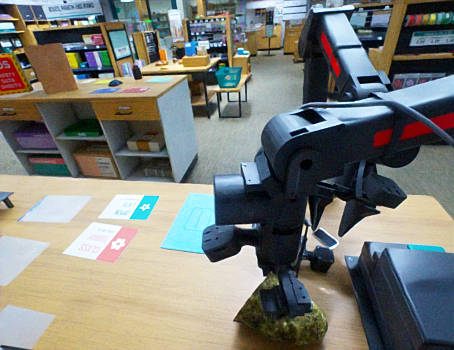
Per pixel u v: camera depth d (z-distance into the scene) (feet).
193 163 8.306
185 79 7.279
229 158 8.692
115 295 1.496
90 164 7.312
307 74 1.963
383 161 1.128
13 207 2.333
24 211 2.268
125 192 2.412
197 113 13.107
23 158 7.676
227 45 16.961
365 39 11.720
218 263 1.638
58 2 26.923
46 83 6.382
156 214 2.102
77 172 7.673
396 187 1.174
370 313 1.293
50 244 1.893
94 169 7.396
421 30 6.987
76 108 7.423
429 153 8.028
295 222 0.918
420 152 8.121
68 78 6.592
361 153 0.781
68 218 2.140
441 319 0.900
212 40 17.741
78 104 7.331
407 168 7.393
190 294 1.467
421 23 6.660
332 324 1.273
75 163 7.582
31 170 7.945
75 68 12.699
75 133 6.760
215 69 17.714
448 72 7.455
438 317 0.907
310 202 1.502
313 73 1.912
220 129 11.006
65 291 1.543
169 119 6.276
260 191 0.865
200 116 12.668
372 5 11.709
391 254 1.149
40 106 6.386
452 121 0.750
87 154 7.106
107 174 7.396
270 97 14.653
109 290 1.527
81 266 1.697
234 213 0.857
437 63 7.356
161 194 2.342
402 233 1.742
